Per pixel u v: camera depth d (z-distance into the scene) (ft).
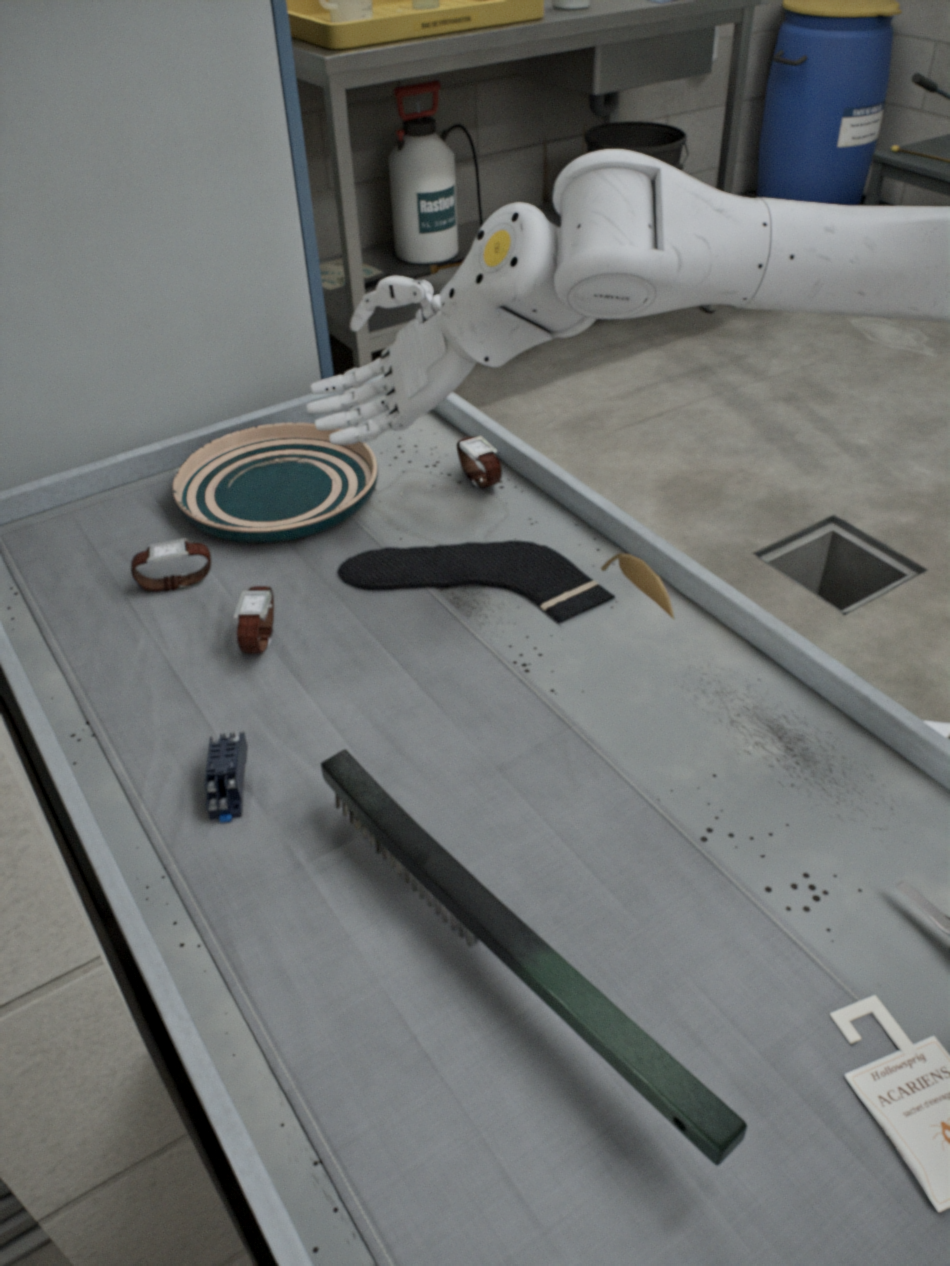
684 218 2.387
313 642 2.880
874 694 2.526
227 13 3.206
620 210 2.373
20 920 1.596
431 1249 1.682
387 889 2.236
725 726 2.593
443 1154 1.800
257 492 3.434
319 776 2.494
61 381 3.538
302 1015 2.012
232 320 3.772
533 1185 1.756
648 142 9.856
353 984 2.062
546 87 10.146
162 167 3.347
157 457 3.578
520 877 2.251
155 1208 2.281
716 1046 1.940
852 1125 1.817
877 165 9.976
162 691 2.742
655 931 2.137
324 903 2.213
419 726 2.616
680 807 2.396
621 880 2.237
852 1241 1.671
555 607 2.952
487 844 2.323
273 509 3.352
